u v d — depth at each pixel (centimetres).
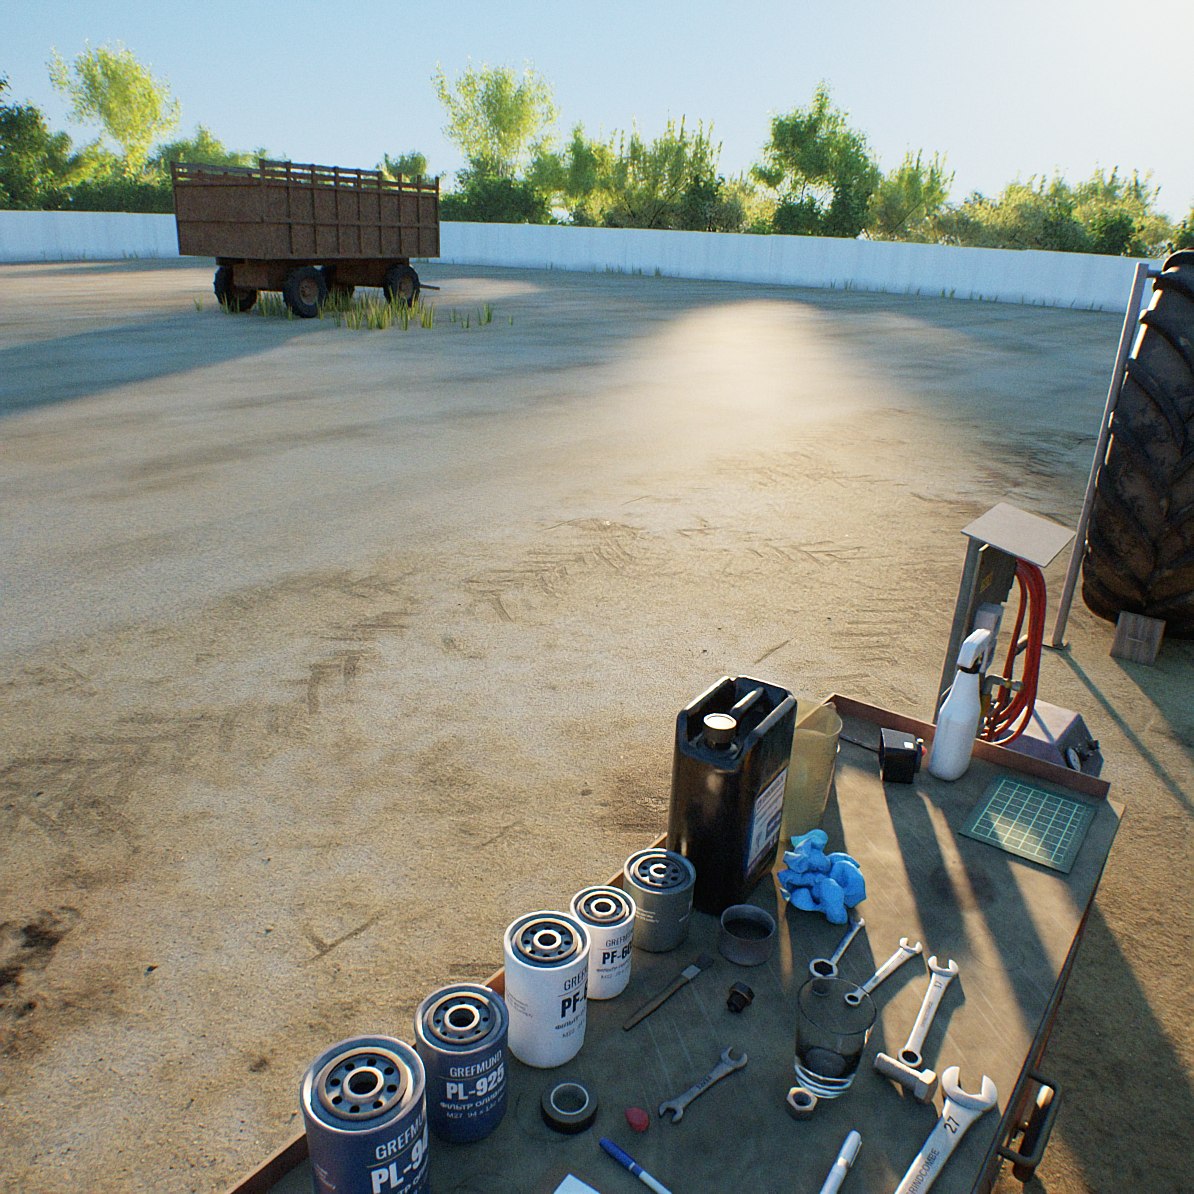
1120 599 442.3
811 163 4835.6
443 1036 91.4
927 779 167.6
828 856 136.9
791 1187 93.0
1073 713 278.9
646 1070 106.0
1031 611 230.4
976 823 154.6
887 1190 92.9
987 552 199.7
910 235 4697.7
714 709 131.9
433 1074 91.6
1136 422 394.2
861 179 4827.4
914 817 156.2
